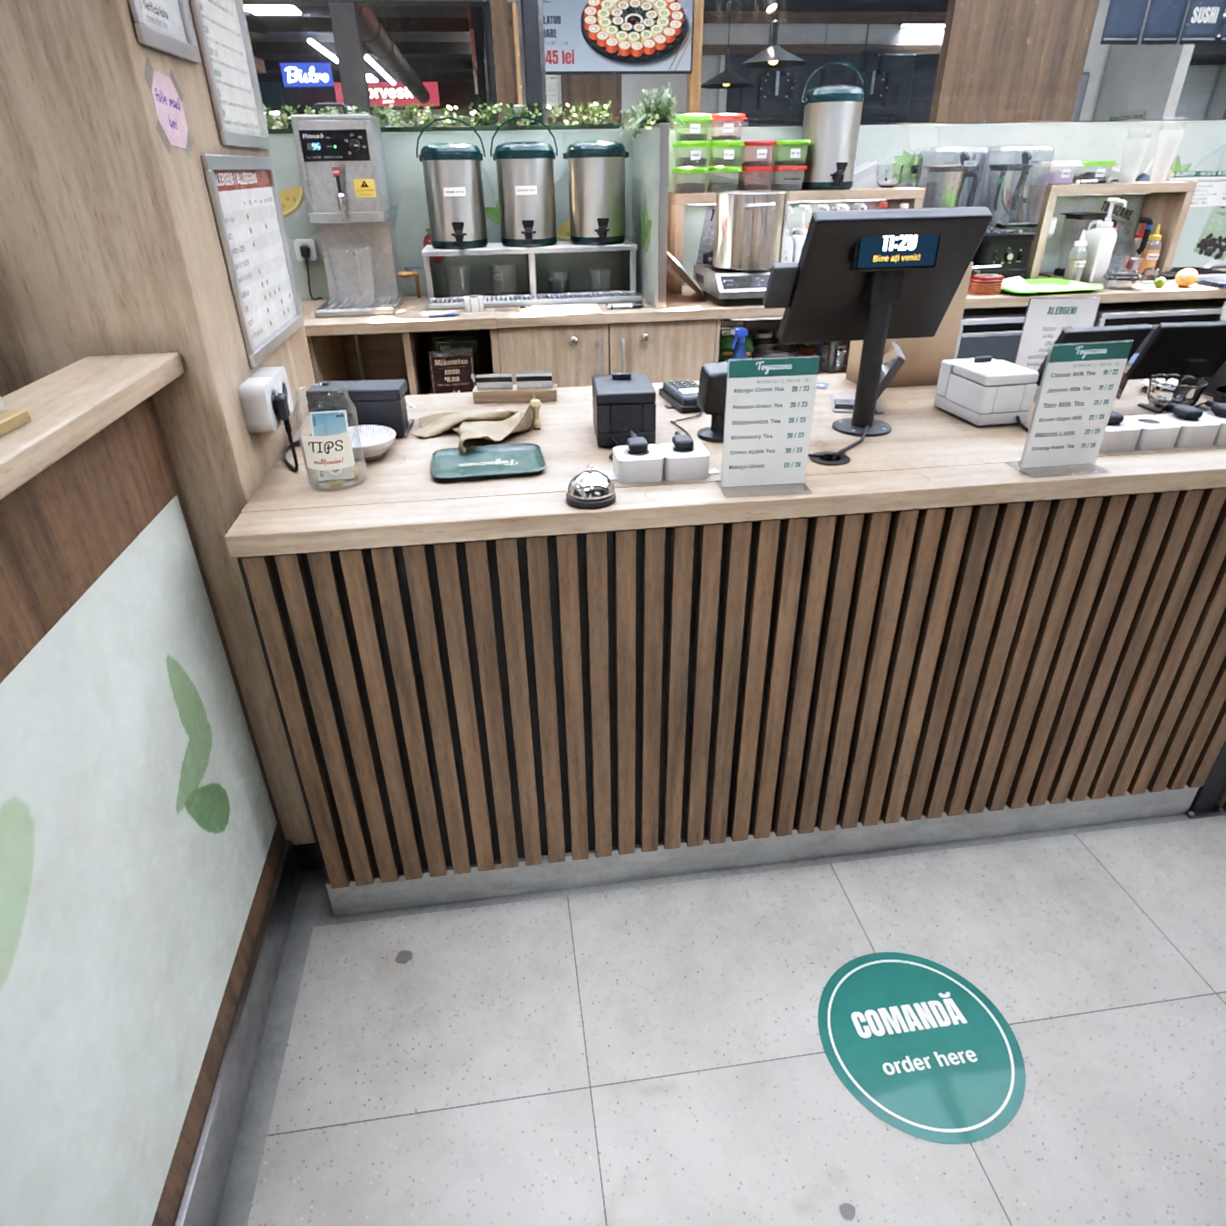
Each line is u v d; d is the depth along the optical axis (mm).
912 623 1474
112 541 1065
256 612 1280
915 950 1571
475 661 1413
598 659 1417
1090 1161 1236
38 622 886
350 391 1578
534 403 1634
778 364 1243
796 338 1589
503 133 3199
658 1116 1305
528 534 1272
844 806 1699
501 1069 1378
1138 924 1615
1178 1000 1469
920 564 1411
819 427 1646
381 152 3080
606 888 1719
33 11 983
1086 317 1729
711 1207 1190
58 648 920
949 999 1477
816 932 1612
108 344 1179
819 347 3713
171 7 1166
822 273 1467
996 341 3238
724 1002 1481
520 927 1634
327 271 3184
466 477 1393
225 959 1326
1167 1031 1417
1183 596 1532
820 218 1379
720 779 1602
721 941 1597
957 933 1604
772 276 1476
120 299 1152
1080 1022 1435
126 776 1050
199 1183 1140
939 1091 1331
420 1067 1383
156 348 1190
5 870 797
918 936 1599
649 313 2979
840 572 1396
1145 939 1584
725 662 1459
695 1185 1216
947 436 1579
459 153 2959
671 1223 1173
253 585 1256
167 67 1135
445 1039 1427
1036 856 1777
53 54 1006
